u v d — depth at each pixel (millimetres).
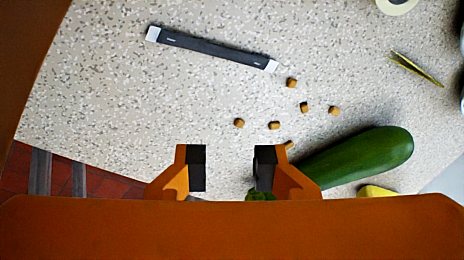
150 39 265
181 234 129
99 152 333
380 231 130
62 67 263
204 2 261
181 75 300
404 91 391
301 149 410
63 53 256
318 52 321
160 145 348
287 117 368
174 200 152
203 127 347
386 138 384
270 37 297
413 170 528
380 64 351
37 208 134
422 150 495
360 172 390
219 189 420
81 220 131
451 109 446
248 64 303
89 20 245
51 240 122
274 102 349
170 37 266
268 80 329
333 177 394
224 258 121
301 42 309
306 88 347
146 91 302
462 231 126
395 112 413
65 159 1538
